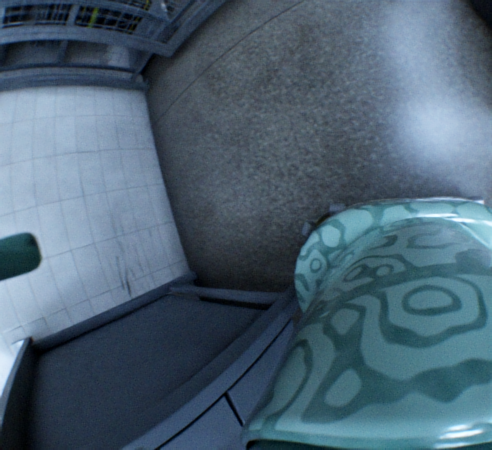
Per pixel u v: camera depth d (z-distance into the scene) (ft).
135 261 2.836
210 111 2.318
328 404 0.226
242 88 1.930
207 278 3.249
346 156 1.486
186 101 2.548
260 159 2.062
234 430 0.827
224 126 2.245
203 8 1.518
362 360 0.263
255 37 1.589
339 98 1.351
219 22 1.763
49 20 0.955
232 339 1.371
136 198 2.987
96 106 2.501
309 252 1.085
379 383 0.197
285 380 0.389
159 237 3.208
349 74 1.205
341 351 0.323
